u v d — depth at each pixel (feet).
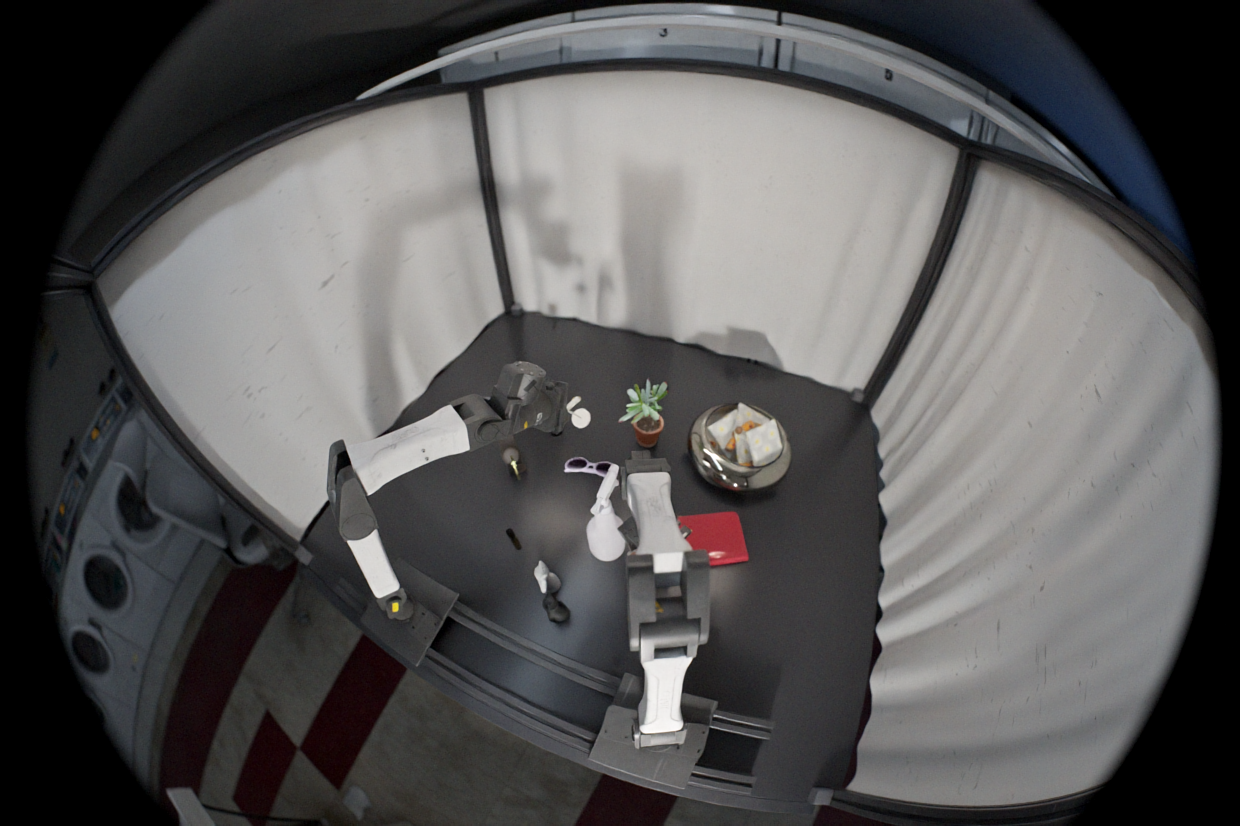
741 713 1.963
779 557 2.730
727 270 3.631
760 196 2.901
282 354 2.151
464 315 4.309
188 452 1.355
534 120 2.969
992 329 1.697
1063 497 0.852
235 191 1.192
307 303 2.270
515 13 4.312
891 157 2.063
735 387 4.023
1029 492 1.122
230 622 3.655
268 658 3.493
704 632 1.227
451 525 2.907
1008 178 1.192
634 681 2.032
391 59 5.252
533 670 2.184
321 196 1.955
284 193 1.606
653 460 1.944
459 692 2.034
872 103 1.711
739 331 4.123
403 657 2.147
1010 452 1.372
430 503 3.038
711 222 3.337
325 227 2.131
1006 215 1.335
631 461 1.940
